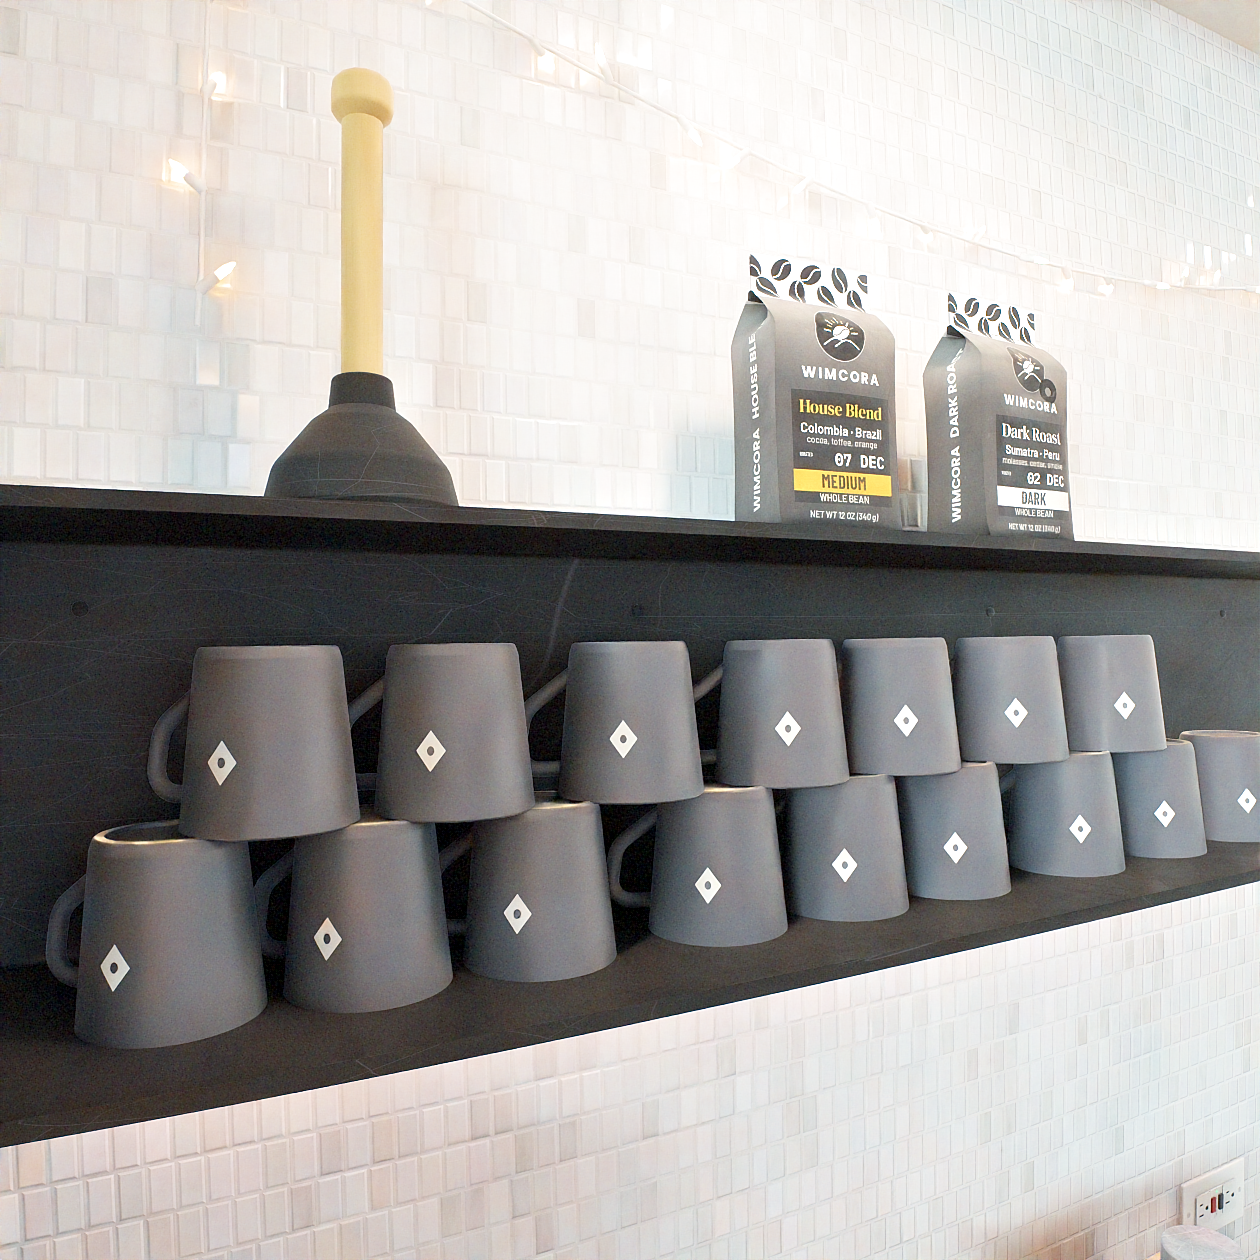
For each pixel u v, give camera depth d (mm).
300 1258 589
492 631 652
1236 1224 1030
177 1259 557
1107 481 954
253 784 433
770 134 777
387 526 513
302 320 607
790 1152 759
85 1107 352
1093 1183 922
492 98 668
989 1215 857
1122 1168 942
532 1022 436
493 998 468
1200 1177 994
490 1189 646
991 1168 859
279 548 591
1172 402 1007
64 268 546
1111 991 938
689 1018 720
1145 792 746
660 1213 705
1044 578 899
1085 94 960
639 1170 698
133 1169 549
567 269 691
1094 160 962
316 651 457
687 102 741
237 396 588
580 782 531
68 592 538
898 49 844
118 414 557
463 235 656
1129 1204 946
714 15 755
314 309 610
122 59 561
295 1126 591
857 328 671
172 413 571
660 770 525
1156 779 744
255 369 593
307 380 607
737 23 765
